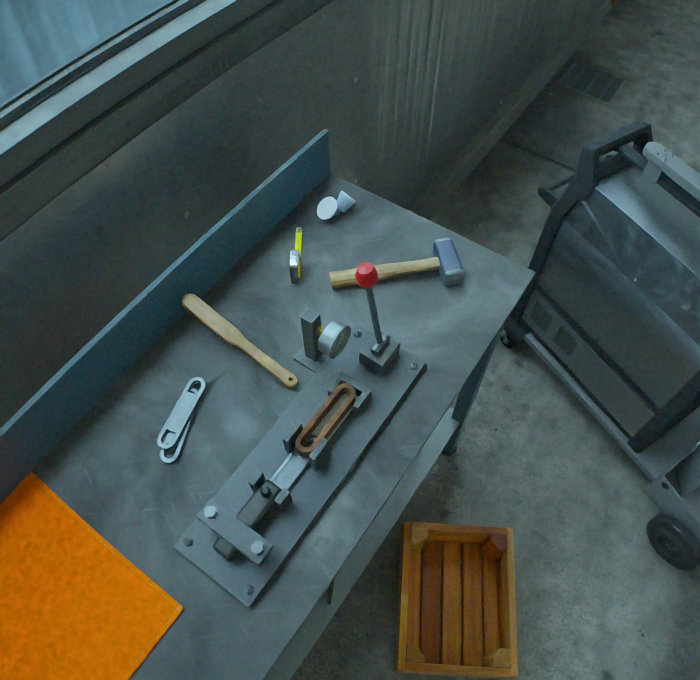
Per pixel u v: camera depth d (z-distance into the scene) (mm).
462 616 1597
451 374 1017
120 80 872
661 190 1451
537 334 1941
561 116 2886
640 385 1599
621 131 1454
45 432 901
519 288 1123
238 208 1071
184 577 827
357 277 846
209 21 964
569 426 1943
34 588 806
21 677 738
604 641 1570
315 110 1390
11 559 828
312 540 859
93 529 862
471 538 1670
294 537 848
